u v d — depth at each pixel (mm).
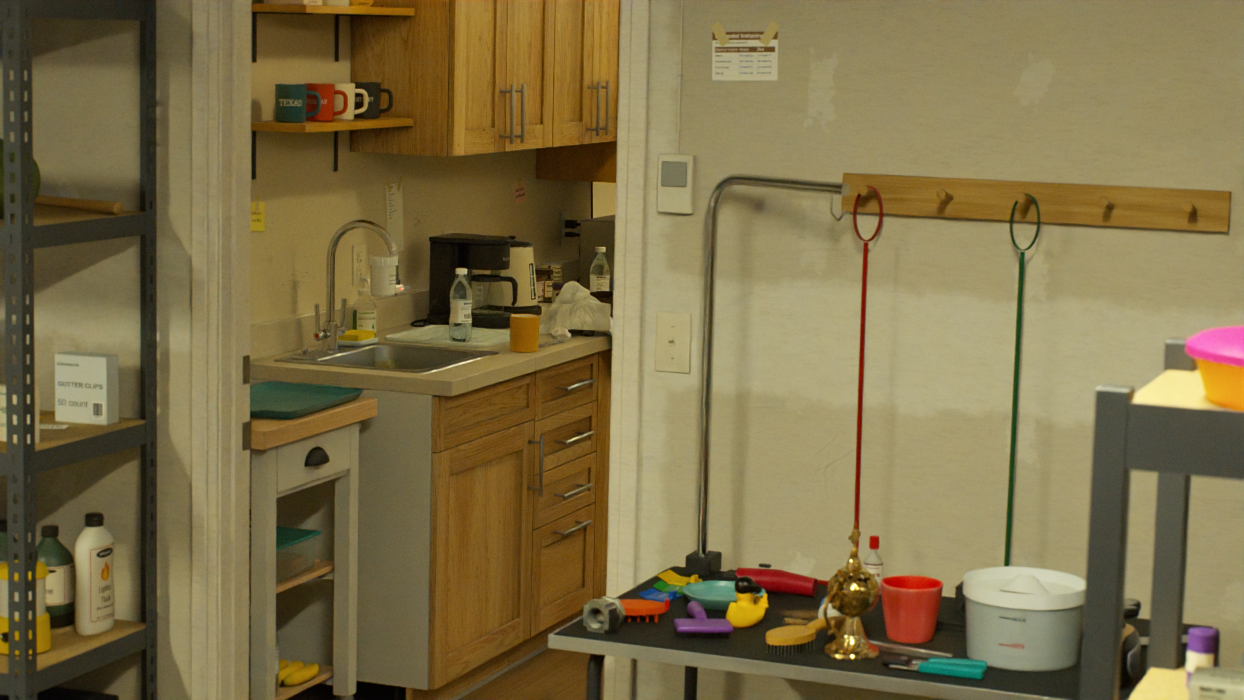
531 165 7879
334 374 6126
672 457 4578
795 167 4422
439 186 7259
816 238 4422
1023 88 4249
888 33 4328
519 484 6550
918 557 4420
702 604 4214
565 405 6790
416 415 6054
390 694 6445
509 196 7736
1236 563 4206
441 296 7047
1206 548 4223
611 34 7611
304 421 5625
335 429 5815
